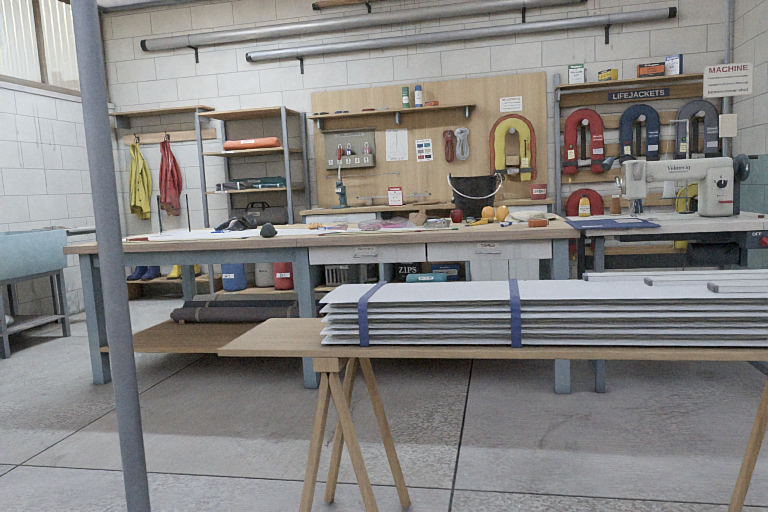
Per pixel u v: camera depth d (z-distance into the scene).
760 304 1.306
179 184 5.934
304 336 1.609
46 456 2.350
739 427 2.279
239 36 5.499
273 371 3.318
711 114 4.806
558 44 5.059
